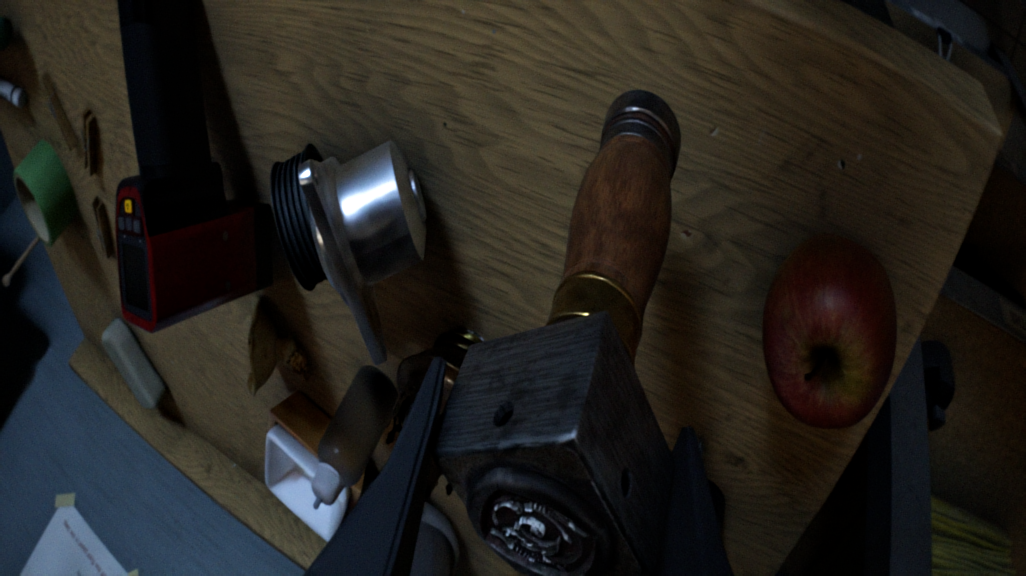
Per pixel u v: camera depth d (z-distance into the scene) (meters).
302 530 0.698
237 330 0.519
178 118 0.310
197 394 0.675
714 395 0.308
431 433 0.128
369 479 0.558
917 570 0.260
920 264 0.210
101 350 0.833
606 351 0.118
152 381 0.699
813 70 0.196
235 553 0.706
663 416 0.335
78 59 0.411
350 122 0.317
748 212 0.243
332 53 0.296
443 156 0.303
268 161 0.367
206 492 0.722
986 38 0.744
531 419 0.114
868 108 0.191
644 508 0.123
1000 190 0.517
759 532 0.354
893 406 0.324
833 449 0.289
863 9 0.281
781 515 0.336
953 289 0.388
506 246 0.318
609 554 0.117
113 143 0.454
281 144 0.352
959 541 0.447
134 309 0.319
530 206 0.296
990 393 0.397
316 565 0.100
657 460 0.131
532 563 0.133
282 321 0.469
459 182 0.307
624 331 0.142
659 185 0.168
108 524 0.707
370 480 0.558
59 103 0.465
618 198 0.160
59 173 0.535
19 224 1.079
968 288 0.389
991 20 0.721
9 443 0.760
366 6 0.271
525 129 0.272
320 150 0.340
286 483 0.570
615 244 0.153
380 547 0.106
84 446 0.774
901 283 0.220
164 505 0.734
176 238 0.315
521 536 0.126
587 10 0.227
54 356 0.870
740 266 0.259
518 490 0.114
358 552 0.104
